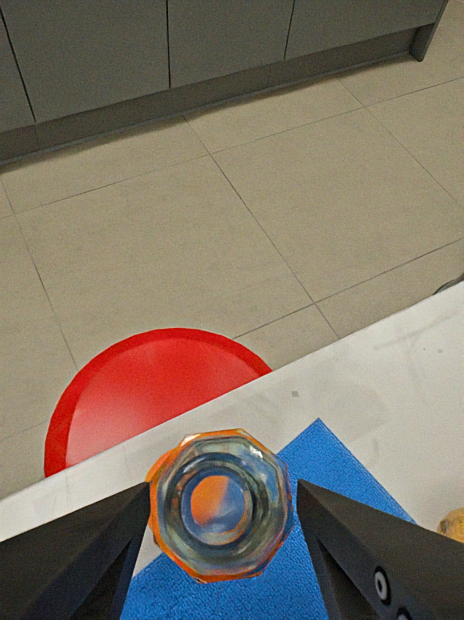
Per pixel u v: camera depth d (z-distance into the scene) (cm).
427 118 168.2
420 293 130.2
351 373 35.8
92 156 147.0
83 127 146.0
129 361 65.4
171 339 67.6
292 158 152.9
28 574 7.7
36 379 110.2
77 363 112.9
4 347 113.5
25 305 119.6
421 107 171.1
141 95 139.1
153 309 121.6
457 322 38.8
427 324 38.5
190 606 27.5
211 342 68.0
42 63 118.5
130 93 136.9
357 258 134.6
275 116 162.6
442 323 38.6
